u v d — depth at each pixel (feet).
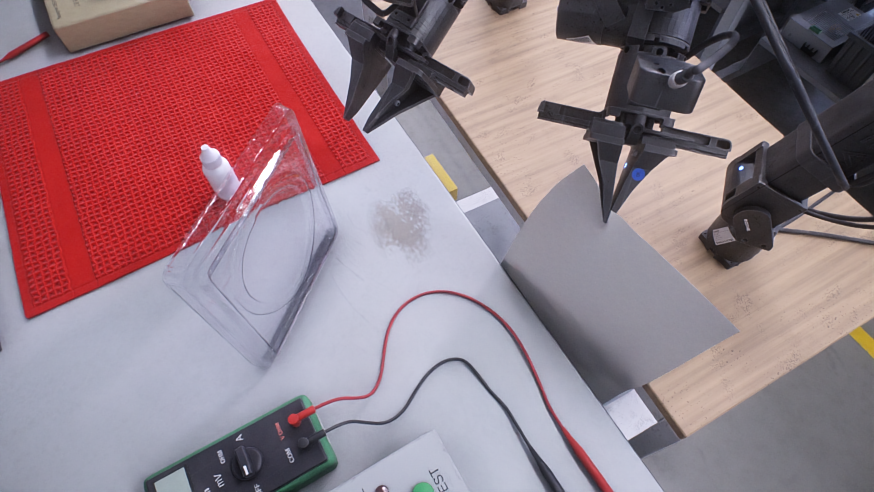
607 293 1.797
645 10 1.430
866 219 1.697
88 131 2.514
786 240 2.202
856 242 2.205
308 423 1.755
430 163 2.534
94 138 2.493
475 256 2.230
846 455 4.677
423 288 2.148
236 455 1.649
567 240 1.774
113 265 2.155
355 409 1.897
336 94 2.693
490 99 2.577
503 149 2.417
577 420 1.896
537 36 2.823
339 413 1.889
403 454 1.603
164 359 1.974
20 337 2.003
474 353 2.014
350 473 1.789
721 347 1.956
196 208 2.309
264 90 2.683
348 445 1.835
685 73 1.130
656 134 1.526
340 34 7.347
